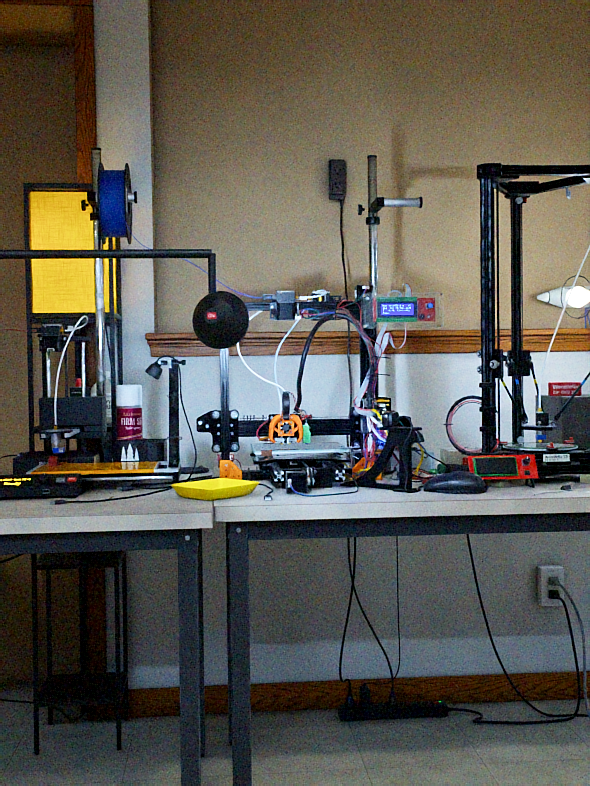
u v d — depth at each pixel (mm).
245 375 2857
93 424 2428
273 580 2878
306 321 3018
